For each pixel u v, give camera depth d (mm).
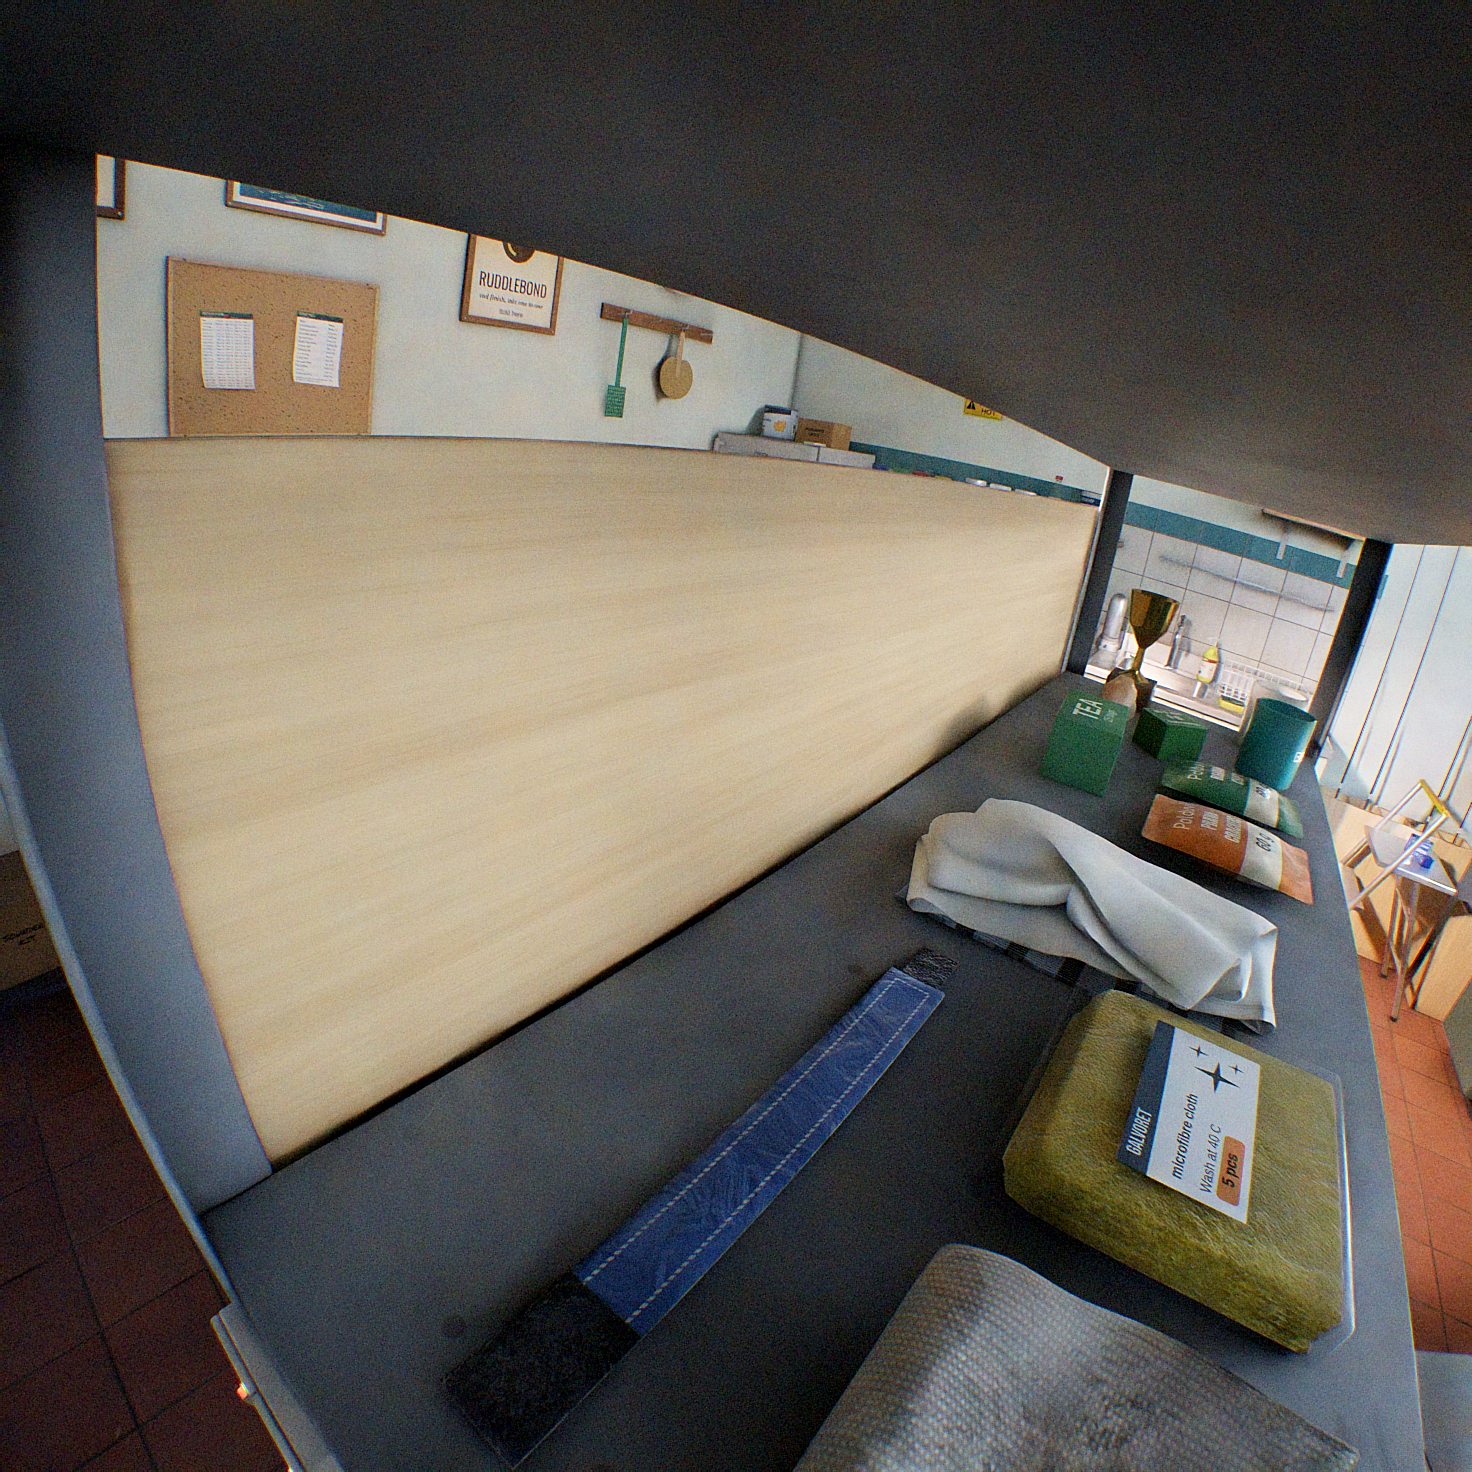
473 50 78
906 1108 316
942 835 508
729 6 65
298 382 1821
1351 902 2165
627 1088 306
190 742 175
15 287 105
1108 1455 155
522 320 2359
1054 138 84
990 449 3254
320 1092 245
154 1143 156
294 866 215
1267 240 95
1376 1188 273
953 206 120
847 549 446
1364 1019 396
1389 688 2442
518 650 269
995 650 782
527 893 314
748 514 355
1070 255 132
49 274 109
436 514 221
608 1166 266
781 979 393
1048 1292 198
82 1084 1247
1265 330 142
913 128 90
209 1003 192
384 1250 211
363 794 231
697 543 332
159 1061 181
